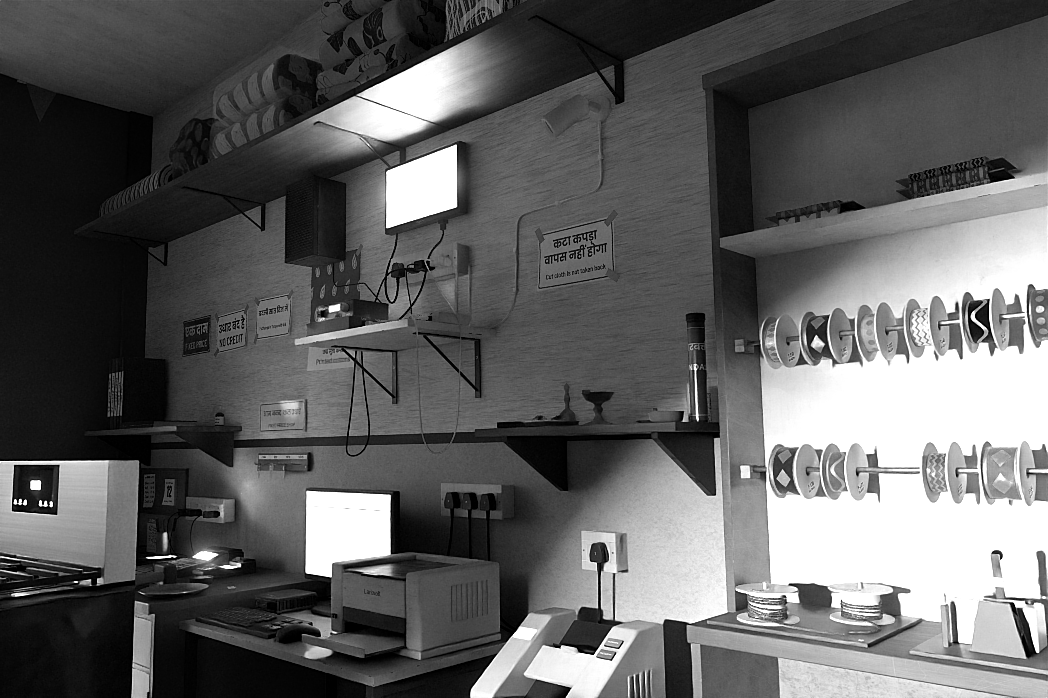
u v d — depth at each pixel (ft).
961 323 4.321
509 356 7.214
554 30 6.044
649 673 5.403
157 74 11.315
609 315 6.505
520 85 6.987
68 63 10.953
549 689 5.559
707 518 5.796
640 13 5.851
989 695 4.530
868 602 4.632
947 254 4.797
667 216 6.200
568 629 5.979
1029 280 4.505
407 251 8.277
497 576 6.556
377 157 8.661
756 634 4.465
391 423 8.259
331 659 6.061
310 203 8.881
